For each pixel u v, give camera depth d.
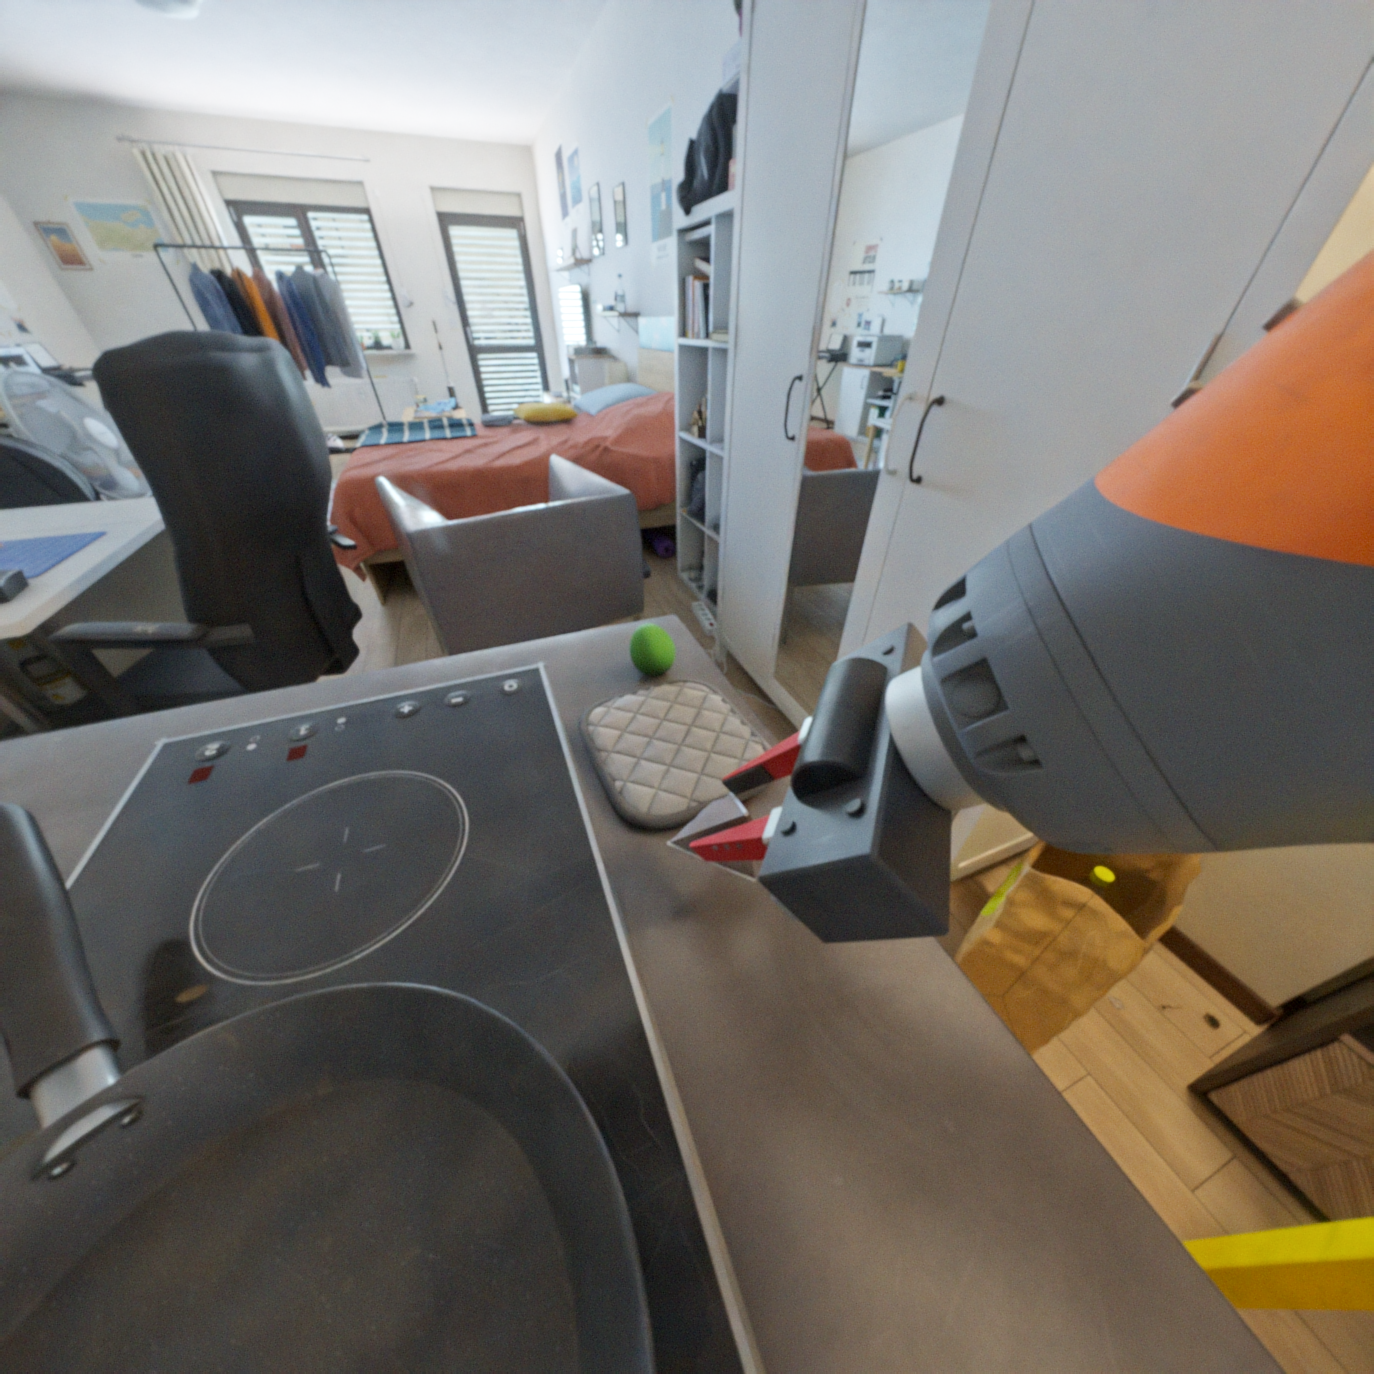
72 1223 0.166
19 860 0.217
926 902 0.140
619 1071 0.211
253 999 0.234
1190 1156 0.862
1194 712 0.097
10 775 0.356
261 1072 0.195
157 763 0.358
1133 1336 0.159
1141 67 0.532
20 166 4.135
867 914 0.151
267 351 1.007
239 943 0.255
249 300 3.943
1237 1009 1.046
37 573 1.024
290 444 1.025
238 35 3.135
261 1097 0.195
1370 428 0.077
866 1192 0.185
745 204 1.212
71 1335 0.153
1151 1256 0.173
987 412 0.776
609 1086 0.207
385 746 0.372
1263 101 0.463
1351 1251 0.403
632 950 0.255
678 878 0.290
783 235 1.112
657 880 0.289
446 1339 0.153
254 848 0.300
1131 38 0.533
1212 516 0.093
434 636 2.278
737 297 1.337
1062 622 0.112
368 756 0.364
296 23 3.008
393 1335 0.153
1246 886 0.991
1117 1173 0.190
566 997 0.234
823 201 0.982
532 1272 0.163
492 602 1.482
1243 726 0.093
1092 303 0.619
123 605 1.416
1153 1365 0.155
